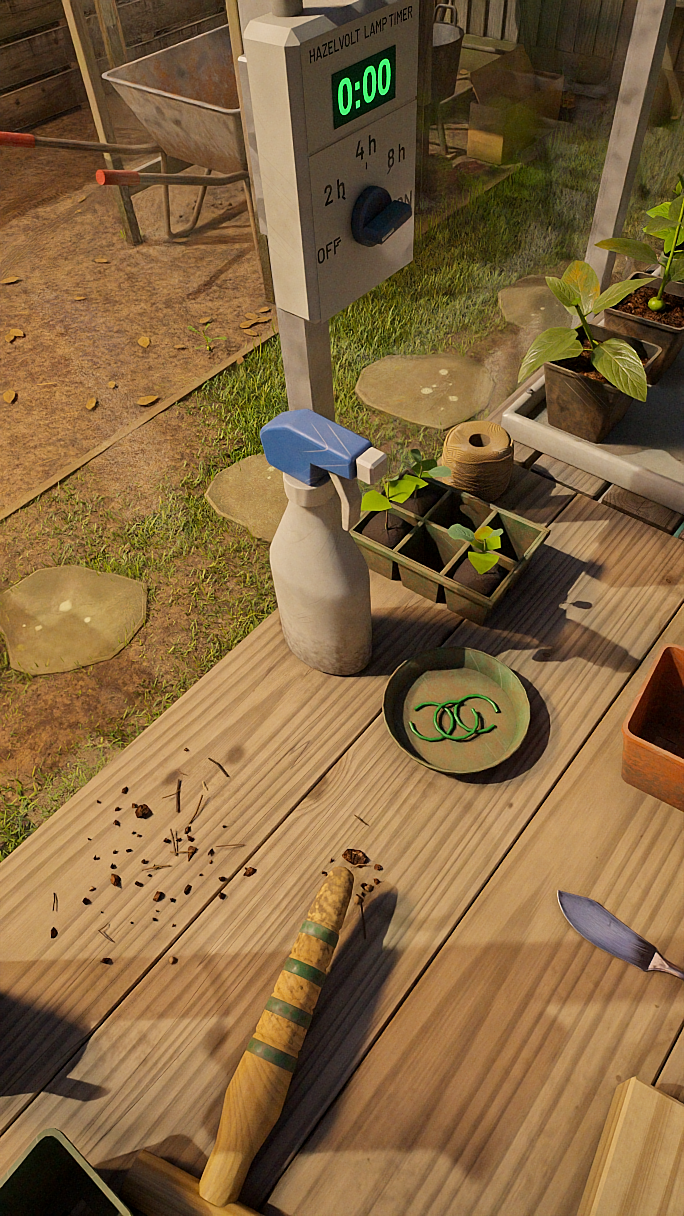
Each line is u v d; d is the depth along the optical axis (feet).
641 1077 1.546
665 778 1.794
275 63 1.267
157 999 1.684
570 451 2.646
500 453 2.452
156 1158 1.458
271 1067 1.490
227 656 2.255
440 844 1.868
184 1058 1.610
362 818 1.920
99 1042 1.637
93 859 1.890
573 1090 1.538
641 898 1.763
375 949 1.725
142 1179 1.416
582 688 2.122
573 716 2.069
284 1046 1.517
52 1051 1.631
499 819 1.899
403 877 1.822
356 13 1.304
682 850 1.827
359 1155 1.490
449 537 2.303
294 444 1.636
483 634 2.255
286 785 1.987
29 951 1.762
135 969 1.725
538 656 2.196
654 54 2.715
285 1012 1.542
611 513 2.537
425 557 2.421
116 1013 1.671
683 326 2.738
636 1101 1.411
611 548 2.440
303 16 1.267
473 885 1.802
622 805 1.905
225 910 1.796
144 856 1.888
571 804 1.914
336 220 1.502
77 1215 1.455
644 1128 1.385
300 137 1.342
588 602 2.309
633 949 1.692
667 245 2.833
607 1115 1.509
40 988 1.711
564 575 2.380
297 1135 1.515
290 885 1.825
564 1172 1.457
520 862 1.830
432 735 2.041
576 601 2.314
